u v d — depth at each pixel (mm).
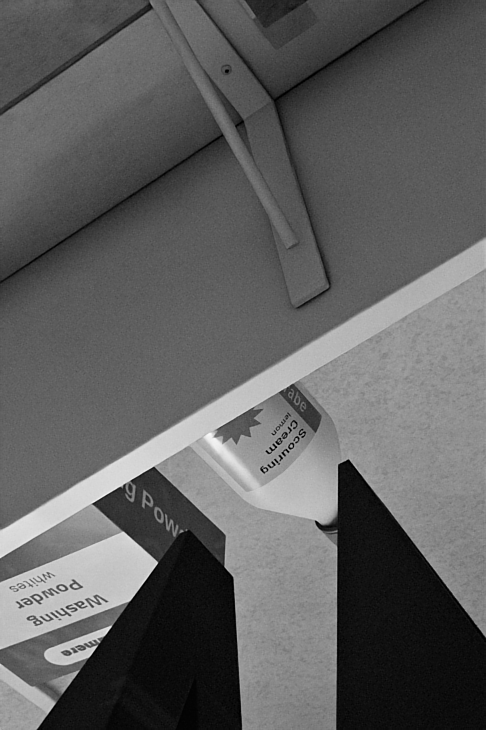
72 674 1235
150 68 874
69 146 901
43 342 882
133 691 158
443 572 1212
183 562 175
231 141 786
